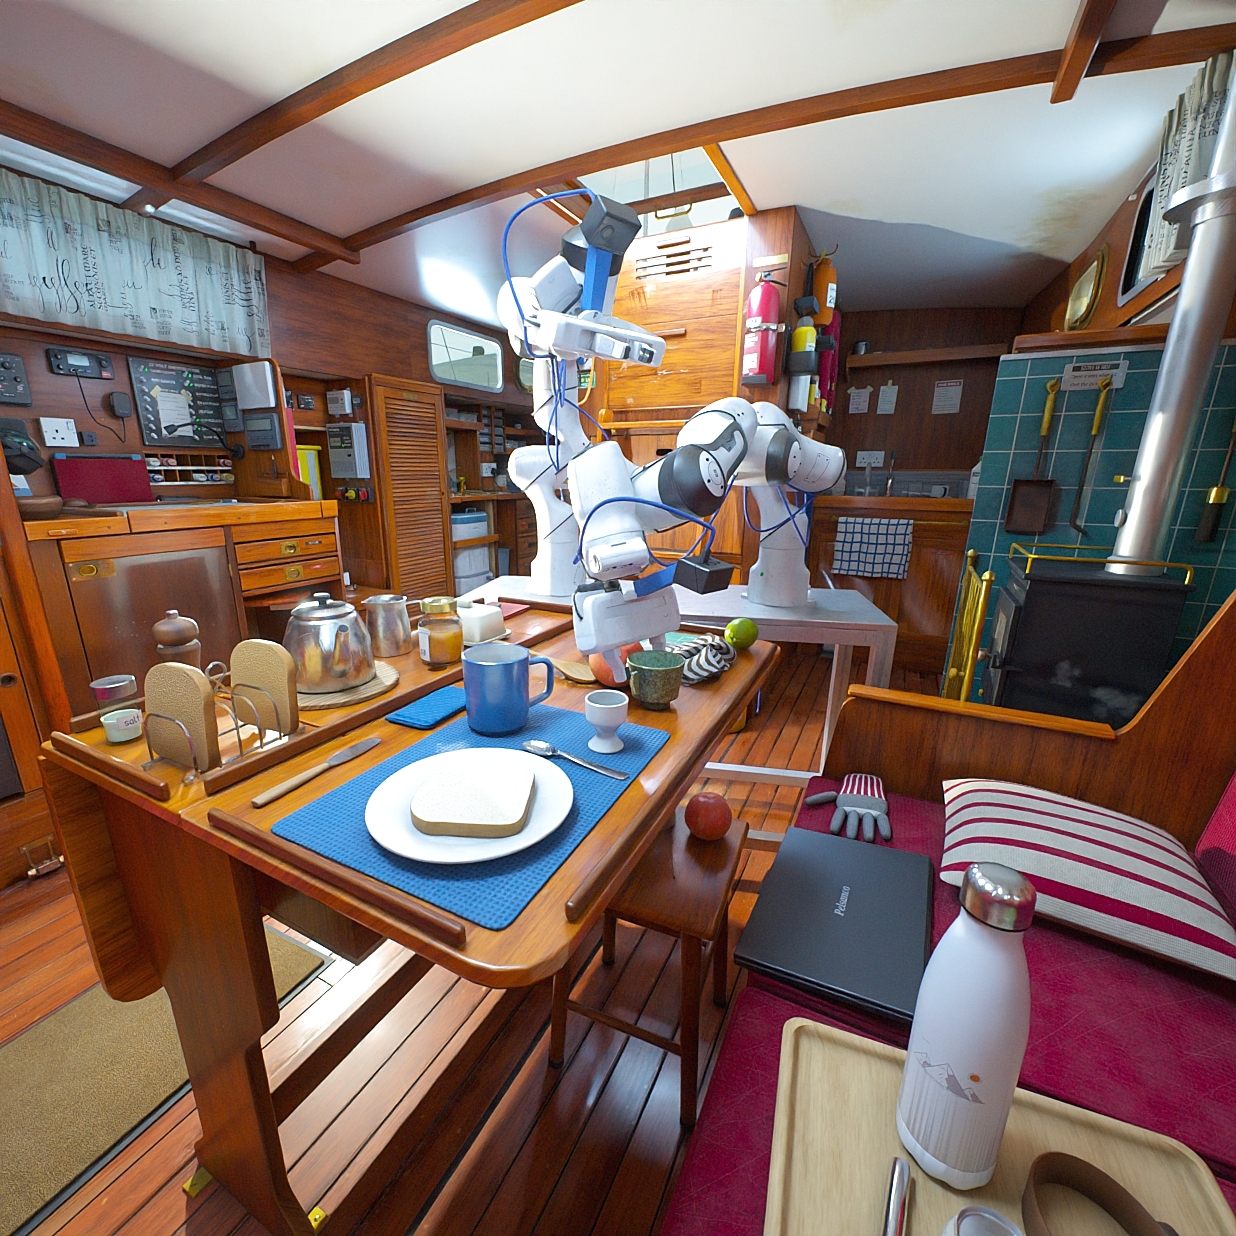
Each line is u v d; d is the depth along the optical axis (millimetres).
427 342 3015
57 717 1511
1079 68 1154
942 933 776
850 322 3346
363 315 2657
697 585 689
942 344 3168
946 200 1897
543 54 1290
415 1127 956
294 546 2054
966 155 1620
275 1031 1119
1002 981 399
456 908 425
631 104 1464
